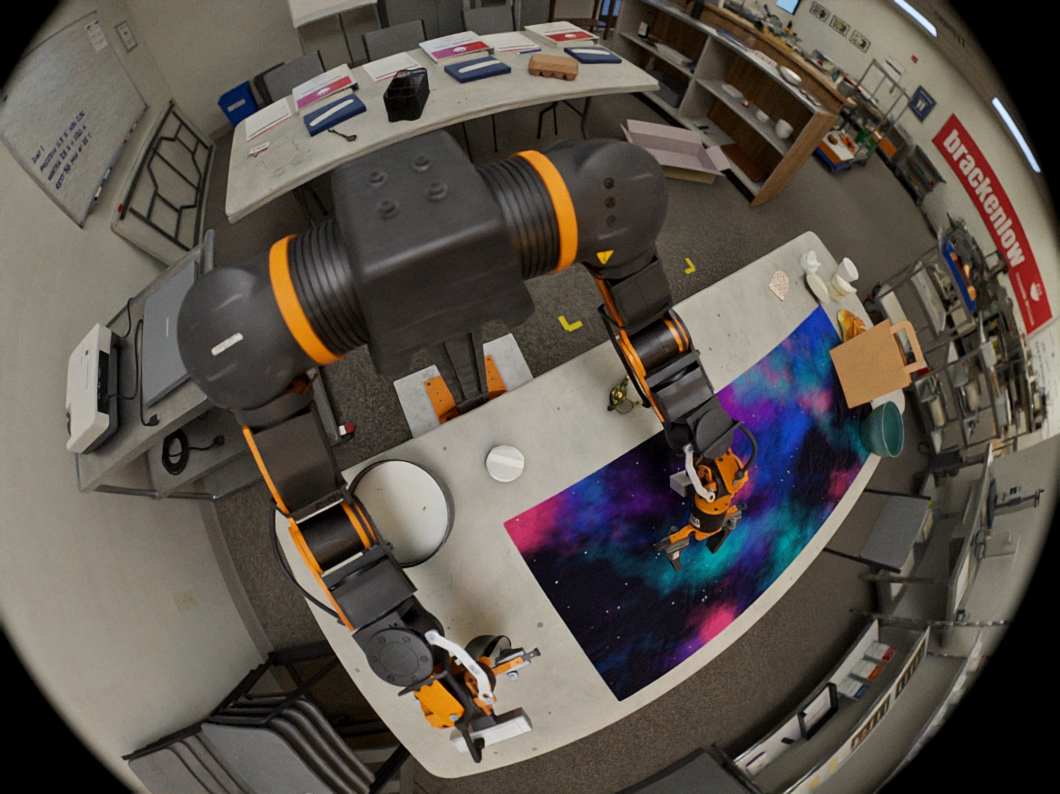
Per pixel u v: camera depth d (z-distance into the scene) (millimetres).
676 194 1843
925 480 1039
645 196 236
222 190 1859
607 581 539
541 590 535
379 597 256
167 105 1317
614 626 506
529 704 447
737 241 1745
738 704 870
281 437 227
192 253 646
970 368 824
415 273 181
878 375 546
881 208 2209
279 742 337
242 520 1176
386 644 225
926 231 2339
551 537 568
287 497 244
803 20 2584
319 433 249
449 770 368
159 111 1260
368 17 1945
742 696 888
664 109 2052
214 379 187
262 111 1040
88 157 604
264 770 271
